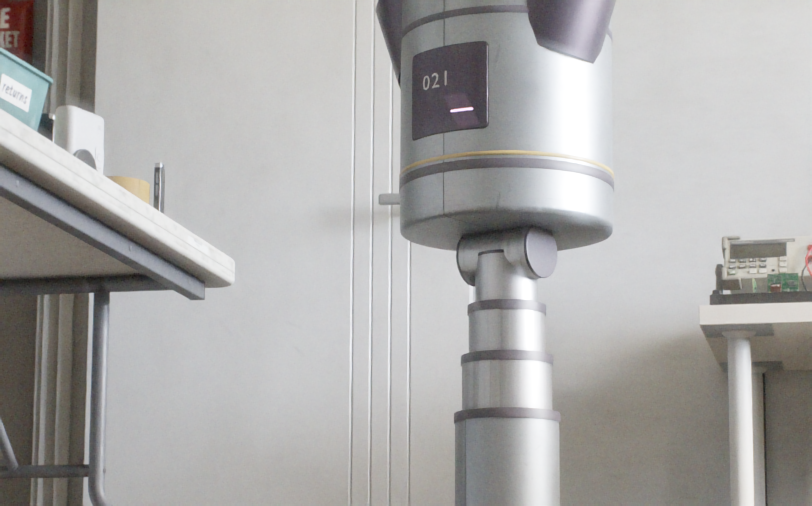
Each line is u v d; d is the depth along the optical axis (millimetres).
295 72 4393
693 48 4375
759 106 4330
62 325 4432
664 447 4254
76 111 2835
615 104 4387
